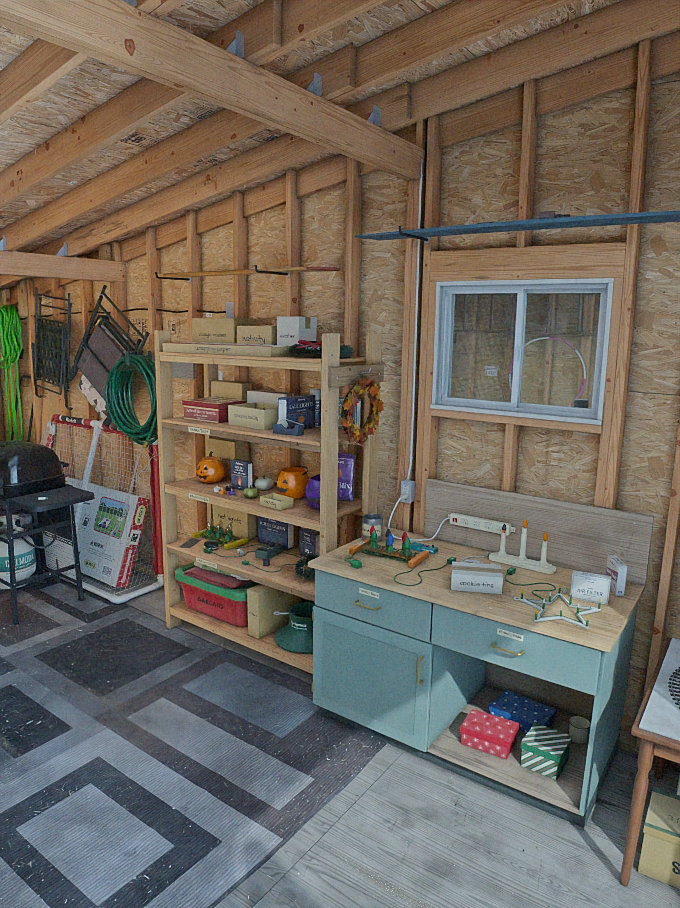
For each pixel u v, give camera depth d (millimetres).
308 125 2194
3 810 2267
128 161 2905
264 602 3371
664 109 2337
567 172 2585
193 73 1759
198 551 3559
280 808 2343
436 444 3118
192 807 2331
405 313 3032
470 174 2831
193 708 2969
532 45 2201
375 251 3180
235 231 3597
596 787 2352
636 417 2570
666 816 2048
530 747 2409
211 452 3622
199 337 3574
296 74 2286
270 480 3505
